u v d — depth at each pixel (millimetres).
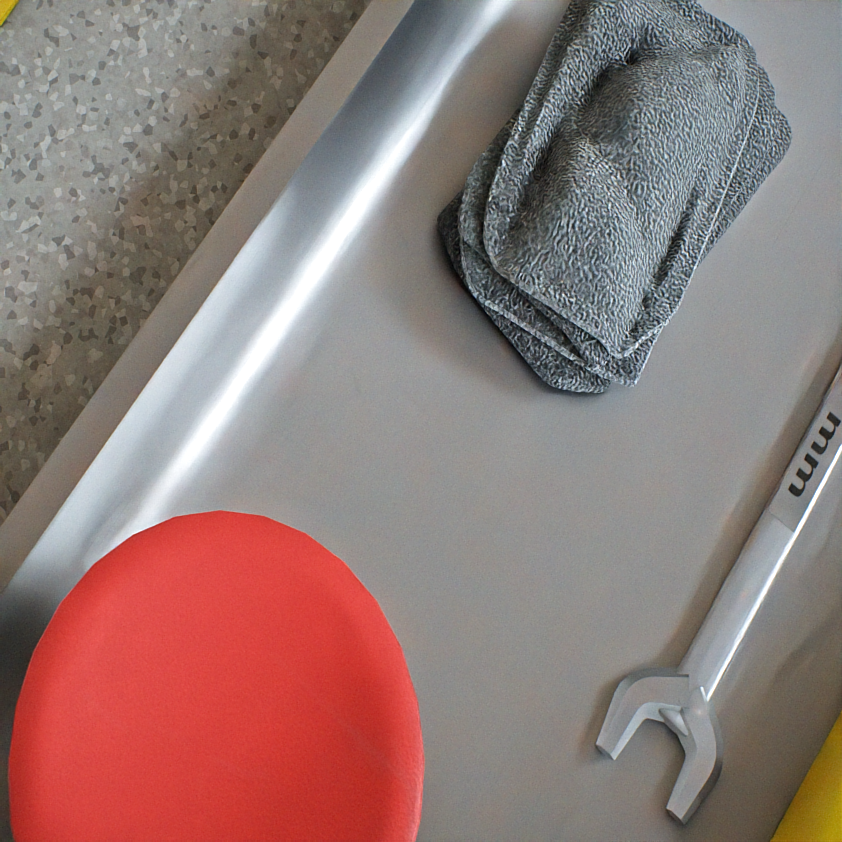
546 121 473
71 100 496
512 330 475
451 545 462
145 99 498
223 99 499
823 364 483
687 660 451
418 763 396
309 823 392
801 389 480
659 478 470
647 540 465
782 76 507
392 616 455
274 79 502
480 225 472
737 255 490
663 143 463
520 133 474
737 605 456
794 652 459
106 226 486
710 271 488
